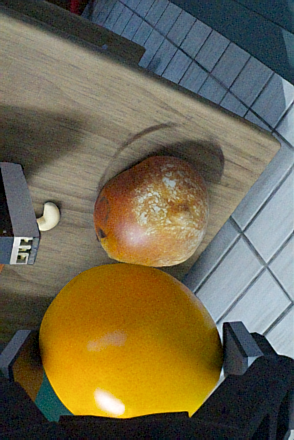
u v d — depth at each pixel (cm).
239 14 58.3
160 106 36.0
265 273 44.4
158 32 70.1
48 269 42.9
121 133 36.3
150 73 35.2
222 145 40.8
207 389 15.4
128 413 14.4
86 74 32.0
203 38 60.3
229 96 53.8
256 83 50.5
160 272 17.0
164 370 14.3
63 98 32.6
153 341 14.4
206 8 64.6
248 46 55.7
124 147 37.3
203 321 15.9
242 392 10.2
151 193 35.9
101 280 15.8
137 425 10.0
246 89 51.7
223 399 9.8
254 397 9.8
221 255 49.7
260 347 15.2
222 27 60.7
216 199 44.9
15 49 28.9
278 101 47.4
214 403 9.7
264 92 49.3
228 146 41.1
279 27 51.9
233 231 49.0
